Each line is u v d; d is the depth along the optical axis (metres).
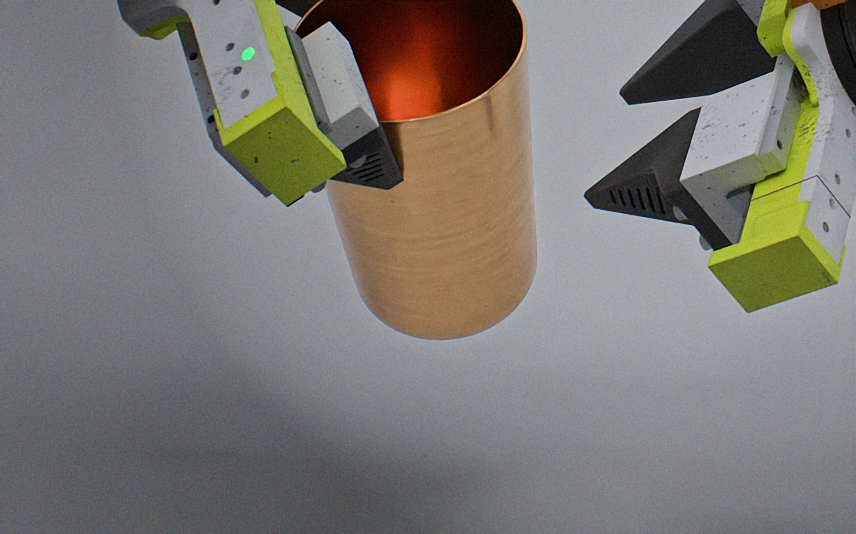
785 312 1.052
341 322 1.041
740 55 0.829
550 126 1.148
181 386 1.008
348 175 0.768
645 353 1.031
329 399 1.005
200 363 1.019
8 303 1.044
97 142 1.131
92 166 1.117
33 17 1.206
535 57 1.189
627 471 0.978
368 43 0.847
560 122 1.150
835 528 0.956
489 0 0.833
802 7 0.762
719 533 0.953
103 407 0.997
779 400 1.011
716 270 0.725
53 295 1.049
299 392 1.008
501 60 0.844
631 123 1.151
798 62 0.757
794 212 0.719
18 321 1.035
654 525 0.955
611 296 1.058
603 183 0.805
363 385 1.012
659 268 1.073
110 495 0.959
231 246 1.077
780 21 0.763
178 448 0.980
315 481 0.969
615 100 1.164
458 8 0.843
